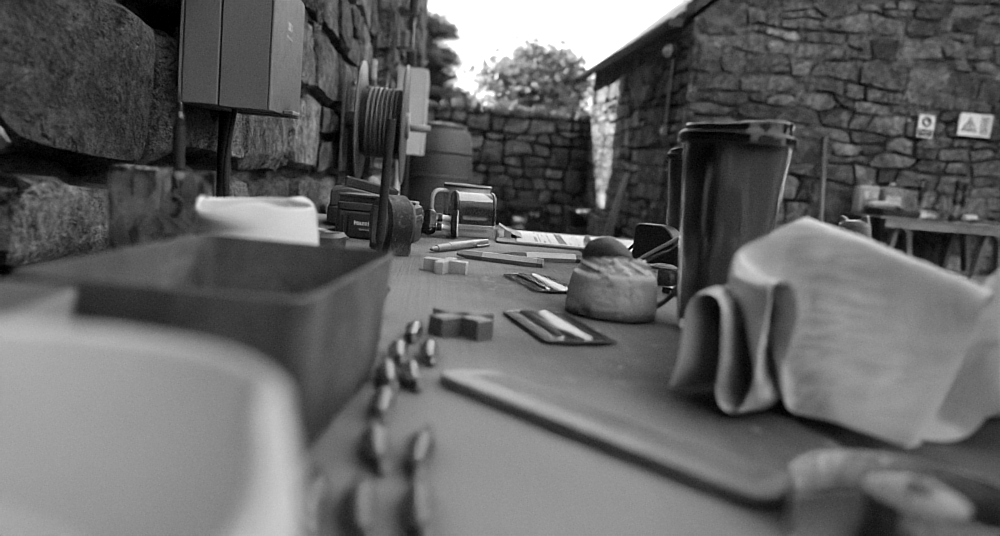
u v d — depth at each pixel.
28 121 0.655
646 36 7.318
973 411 0.394
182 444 0.146
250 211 0.478
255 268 0.423
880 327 0.399
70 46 0.712
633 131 8.504
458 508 0.270
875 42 6.773
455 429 0.348
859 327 0.404
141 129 0.886
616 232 9.006
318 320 0.282
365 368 0.389
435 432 0.342
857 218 6.898
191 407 0.143
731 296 0.435
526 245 1.207
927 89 6.858
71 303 0.245
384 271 0.392
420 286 0.732
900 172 6.946
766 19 6.686
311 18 2.039
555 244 1.218
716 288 0.426
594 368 0.480
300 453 0.291
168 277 0.383
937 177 6.968
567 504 0.281
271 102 0.970
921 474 0.306
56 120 0.698
